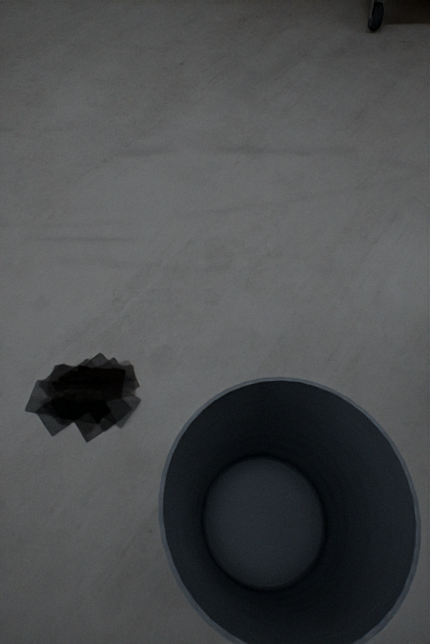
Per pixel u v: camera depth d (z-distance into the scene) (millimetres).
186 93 1341
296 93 1329
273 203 1112
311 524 747
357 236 1054
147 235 1070
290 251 1036
